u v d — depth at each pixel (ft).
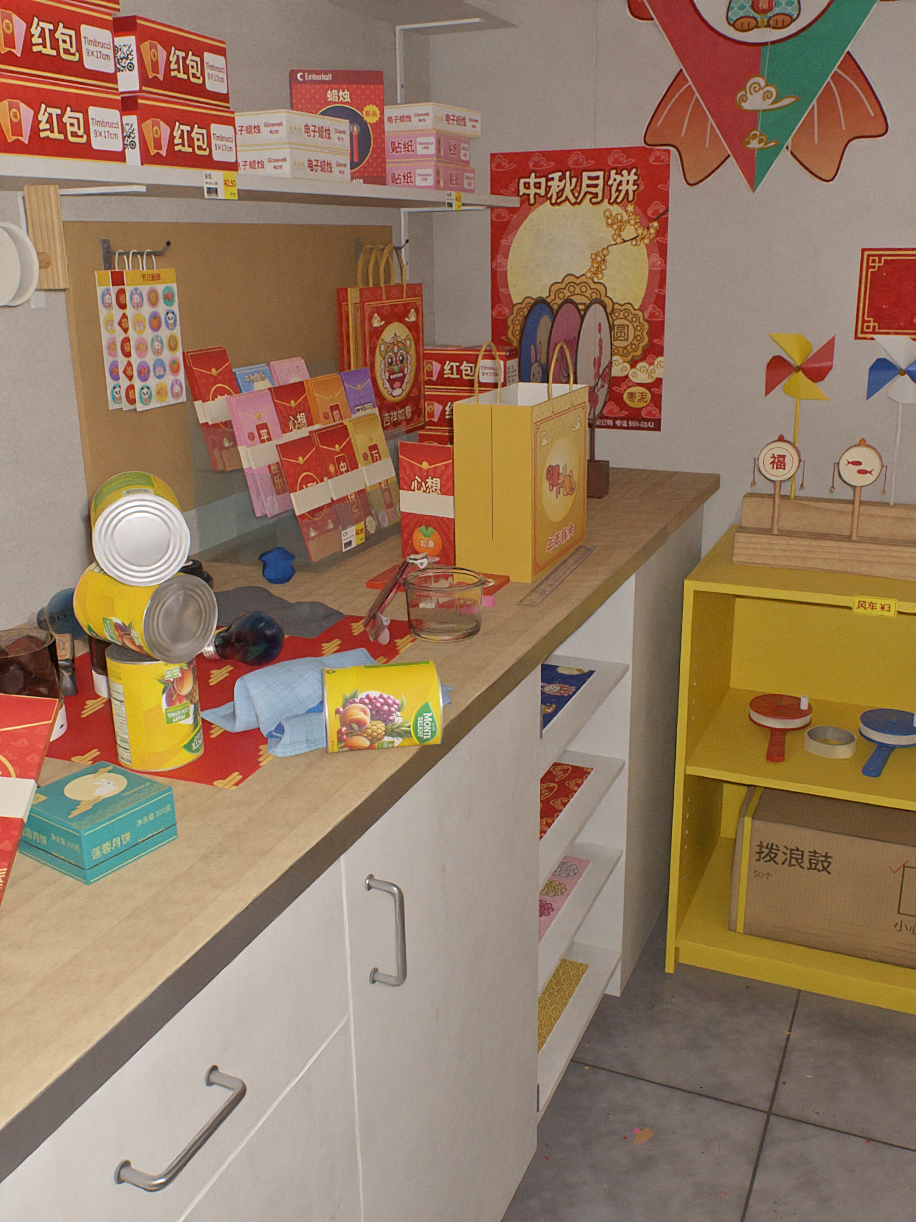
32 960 2.386
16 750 2.761
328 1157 3.217
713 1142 5.602
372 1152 3.498
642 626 6.204
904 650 7.136
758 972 6.828
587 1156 5.532
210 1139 2.631
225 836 2.885
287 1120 2.968
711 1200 5.256
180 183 4.161
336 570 5.241
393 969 3.493
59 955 2.402
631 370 7.342
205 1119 2.602
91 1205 2.248
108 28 3.964
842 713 7.211
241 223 5.567
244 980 2.696
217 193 4.367
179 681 3.209
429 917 3.714
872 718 6.805
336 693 3.236
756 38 6.241
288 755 3.329
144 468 5.105
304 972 2.967
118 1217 2.335
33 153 3.713
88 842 2.640
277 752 3.325
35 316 4.467
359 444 5.740
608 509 6.352
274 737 3.422
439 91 7.330
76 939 2.458
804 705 6.943
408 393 6.942
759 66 6.276
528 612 4.602
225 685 3.882
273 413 5.386
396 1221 3.740
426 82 7.306
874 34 6.261
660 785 7.104
